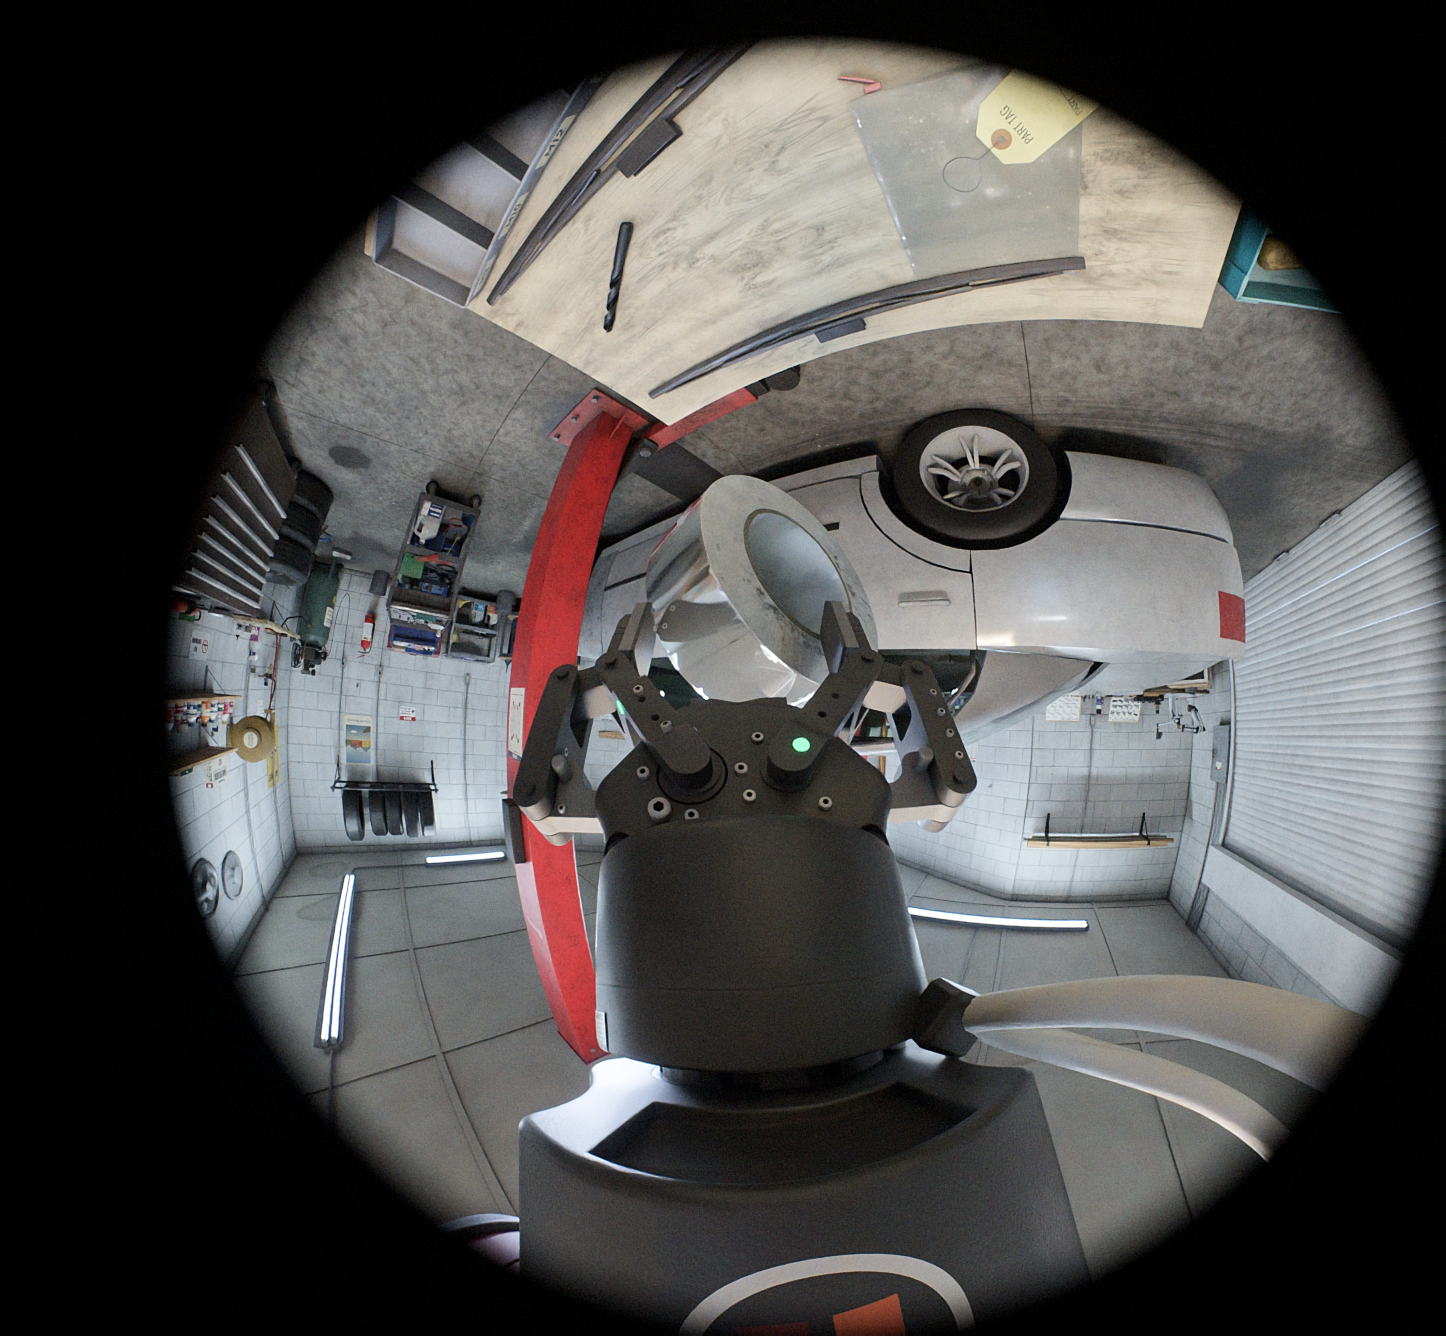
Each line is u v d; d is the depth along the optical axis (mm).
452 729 3369
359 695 2095
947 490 1395
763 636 154
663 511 2243
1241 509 971
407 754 2712
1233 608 714
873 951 54
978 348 854
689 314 256
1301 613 960
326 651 1646
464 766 3486
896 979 52
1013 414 1152
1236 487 862
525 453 1344
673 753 93
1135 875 3080
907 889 4531
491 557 2553
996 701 1232
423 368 526
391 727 2516
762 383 1077
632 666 125
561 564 1182
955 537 1218
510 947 1944
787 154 78
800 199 122
